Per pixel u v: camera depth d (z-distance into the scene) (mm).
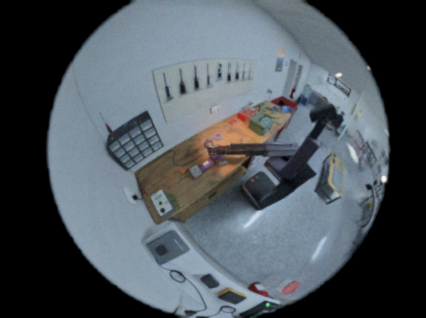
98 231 116
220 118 1414
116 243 161
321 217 1169
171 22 314
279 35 901
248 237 1214
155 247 292
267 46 993
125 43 239
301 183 632
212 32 549
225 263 938
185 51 580
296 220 1279
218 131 1304
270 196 1037
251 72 1182
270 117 1293
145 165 975
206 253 999
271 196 1020
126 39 220
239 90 1276
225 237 1232
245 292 155
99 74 243
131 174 837
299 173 629
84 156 232
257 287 386
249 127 1325
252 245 1119
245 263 917
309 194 1556
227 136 1251
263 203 1223
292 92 2866
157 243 308
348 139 2869
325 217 1135
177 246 317
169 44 461
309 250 792
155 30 305
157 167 970
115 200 367
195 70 747
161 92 688
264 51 1042
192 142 1186
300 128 2912
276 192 925
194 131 1240
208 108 1164
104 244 97
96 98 322
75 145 167
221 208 1537
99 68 215
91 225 100
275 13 427
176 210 727
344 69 803
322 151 604
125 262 114
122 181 580
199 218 1422
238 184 1802
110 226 202
